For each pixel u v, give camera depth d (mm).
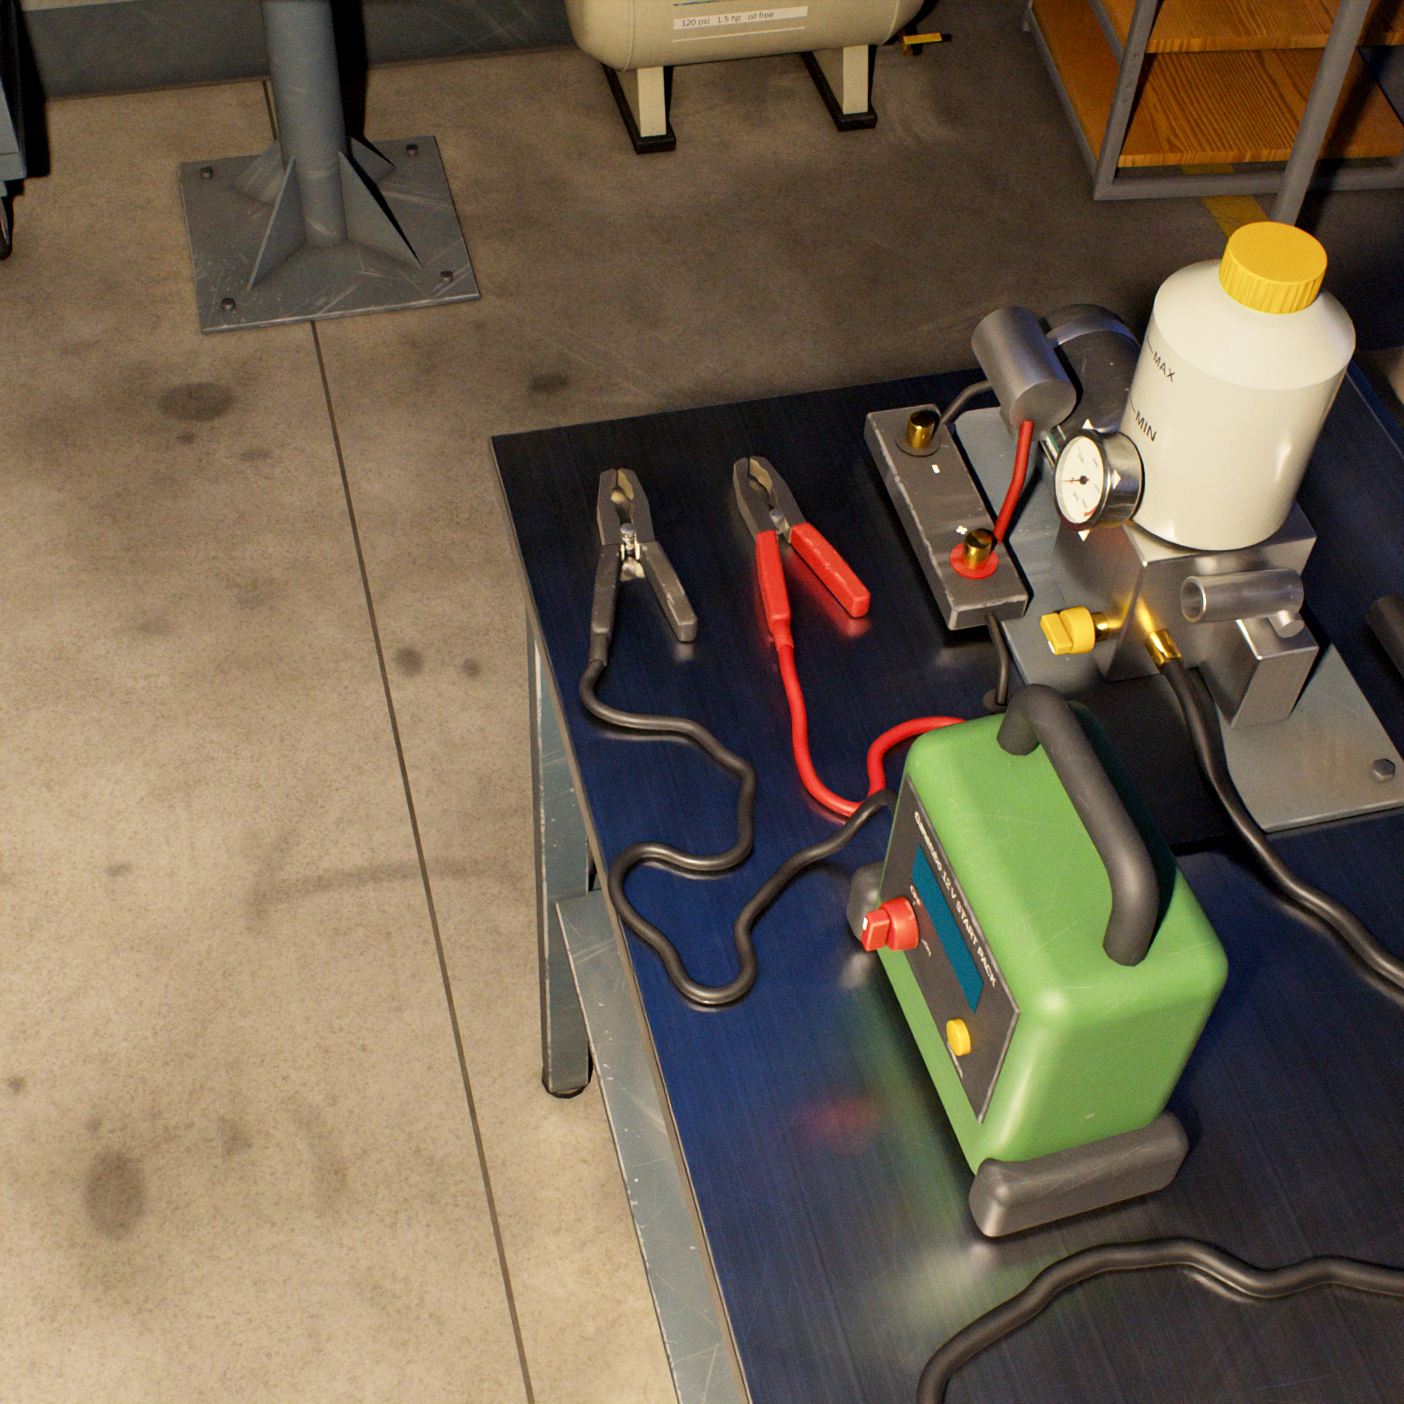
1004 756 915
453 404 2578
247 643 2301
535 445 1303
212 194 2815
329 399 2572
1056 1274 943
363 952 2044
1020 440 1197
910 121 3034
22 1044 1957
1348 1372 932
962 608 1191
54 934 2039
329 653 2298
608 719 1150
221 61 2977
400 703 2256
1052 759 862
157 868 2097
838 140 2993
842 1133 997
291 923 2062
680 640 1200
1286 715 1171
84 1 2849
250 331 2648
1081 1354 931
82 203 2803
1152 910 824
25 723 2210
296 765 2193
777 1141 993
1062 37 3089
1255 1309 949
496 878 2111
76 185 2829
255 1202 1864
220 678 2266
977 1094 923
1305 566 1269
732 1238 959
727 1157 986
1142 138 2927
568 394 2601
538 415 2573
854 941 1071
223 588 2354
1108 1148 945
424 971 2034
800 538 1240
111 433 2511
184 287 2699
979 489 1287
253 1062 1957
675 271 2775
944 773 910
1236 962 1075
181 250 2748
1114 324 1255
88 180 2837
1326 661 1207
